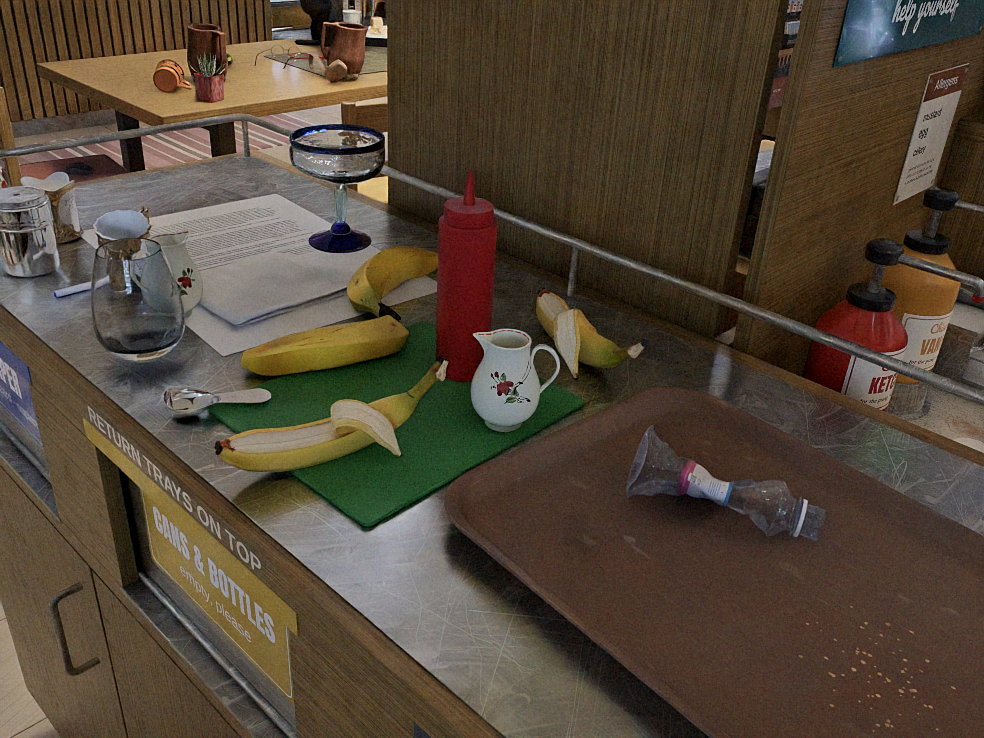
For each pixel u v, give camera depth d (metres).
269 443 0.725
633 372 0.935
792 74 0.858
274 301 1.021
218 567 0.815
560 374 0.923
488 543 0.654
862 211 1.087
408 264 1.080
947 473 0.804
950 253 1.288
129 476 0.835
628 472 0.772
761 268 0.948
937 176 1.247
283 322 0.989
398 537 0.687
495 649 0.594
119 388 0.852
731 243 0.964
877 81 0.971
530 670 0.580
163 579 0.941
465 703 0.556
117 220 1.024
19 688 1.747
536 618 0.621
